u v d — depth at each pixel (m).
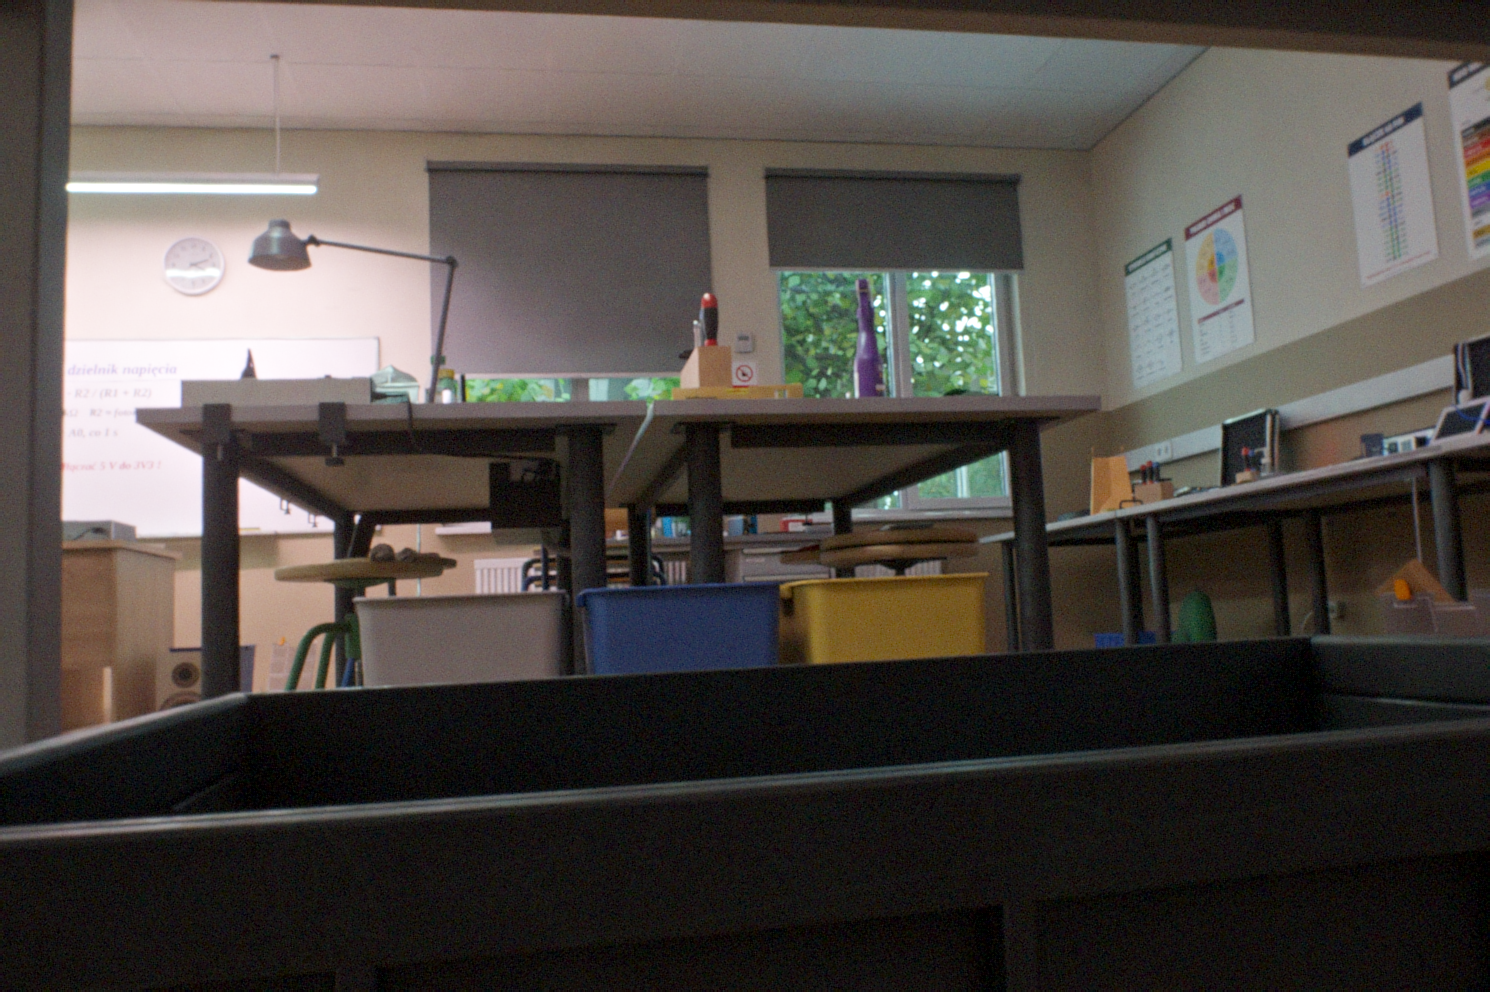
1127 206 6.561
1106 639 5.858
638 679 0.404
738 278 6.520
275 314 6.067
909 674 0.425
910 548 2.287
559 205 6.376
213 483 1.947
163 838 0.105
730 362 2.246
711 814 0.116
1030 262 6.838
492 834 0.111
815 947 0.121
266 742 0.377
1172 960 0.129
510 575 6.041
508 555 6.144
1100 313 6.882
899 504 6.704
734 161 6.589
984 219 6.797
